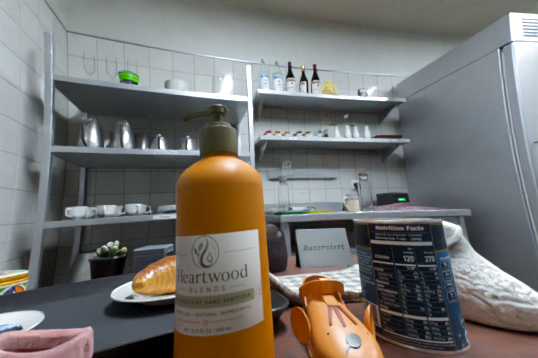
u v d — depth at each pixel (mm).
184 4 2107
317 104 2150
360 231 304
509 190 1718
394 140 2145
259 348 204
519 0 2509
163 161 1630
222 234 205
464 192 1944
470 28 2776
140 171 1833
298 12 2327
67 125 1766
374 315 288
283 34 2314
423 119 2240
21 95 1346
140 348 250
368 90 2474
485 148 1829
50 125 1340
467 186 1926
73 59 1839
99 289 500
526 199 1661
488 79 1831
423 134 2236
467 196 1927
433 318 261
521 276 1688
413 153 2321
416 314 264
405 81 2423
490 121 1809
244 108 1745
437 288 266
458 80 1999
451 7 2469
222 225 206
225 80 2104
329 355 212
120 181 1792
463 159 1949
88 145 1479
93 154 1398
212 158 232
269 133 1894
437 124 2128
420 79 2283
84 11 1906
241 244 208
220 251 202
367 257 295
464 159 1943
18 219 1310
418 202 2278
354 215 1549
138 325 330
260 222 227
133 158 1519
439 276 269
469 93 1928
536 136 1668
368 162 2358
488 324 319
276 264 552
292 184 2127
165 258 431
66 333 188
